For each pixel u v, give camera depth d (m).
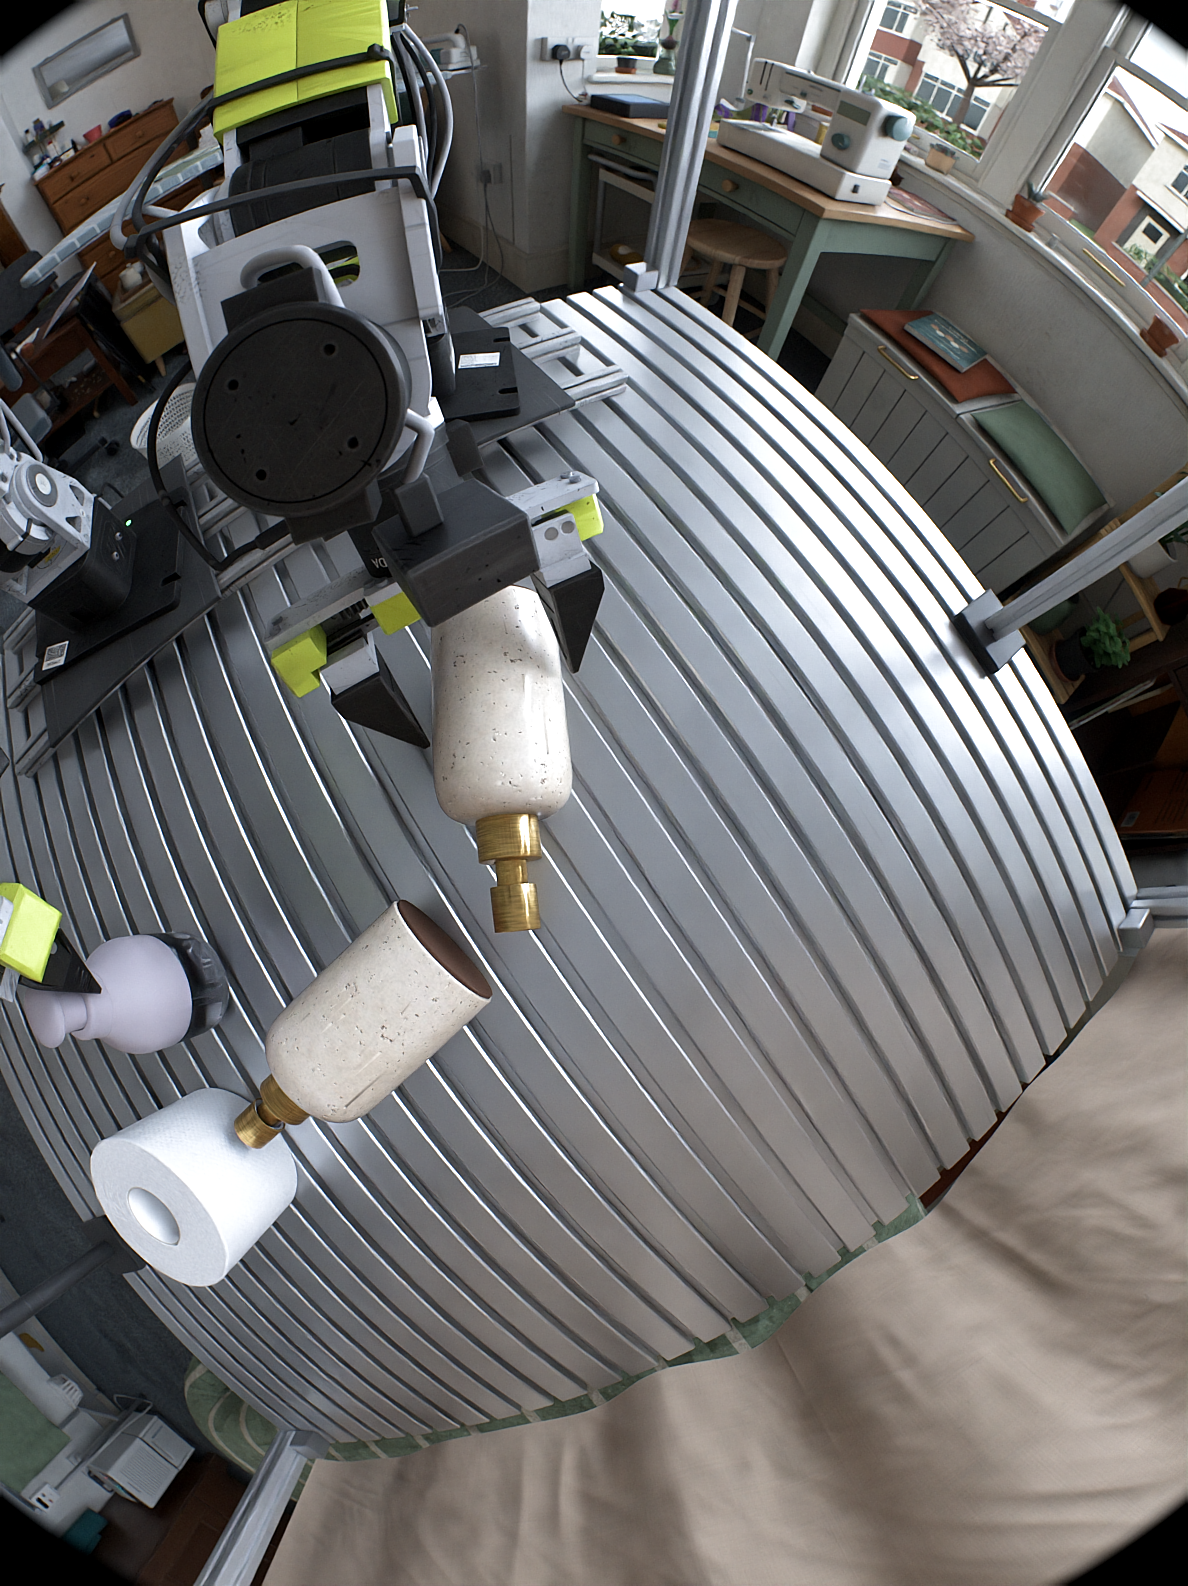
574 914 0.320
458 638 0.270
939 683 0.367
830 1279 0.271
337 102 0.064
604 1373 0.247
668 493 0.381
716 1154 0.294
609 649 0.365
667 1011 0.323
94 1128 0.253
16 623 0.307
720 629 0.361
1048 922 0.338
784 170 0.581
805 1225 0.284
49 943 0.121
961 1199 0.273
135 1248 0.156
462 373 0.355
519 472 0.377
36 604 0.241
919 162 0.583
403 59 0.095
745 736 0.347
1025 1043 0.317
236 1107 0.262
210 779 0.318
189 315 0.088
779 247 0.927
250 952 0.299
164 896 0.300
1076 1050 0.306
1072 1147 0.224
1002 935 0.334
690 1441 0.167
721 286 1.468
